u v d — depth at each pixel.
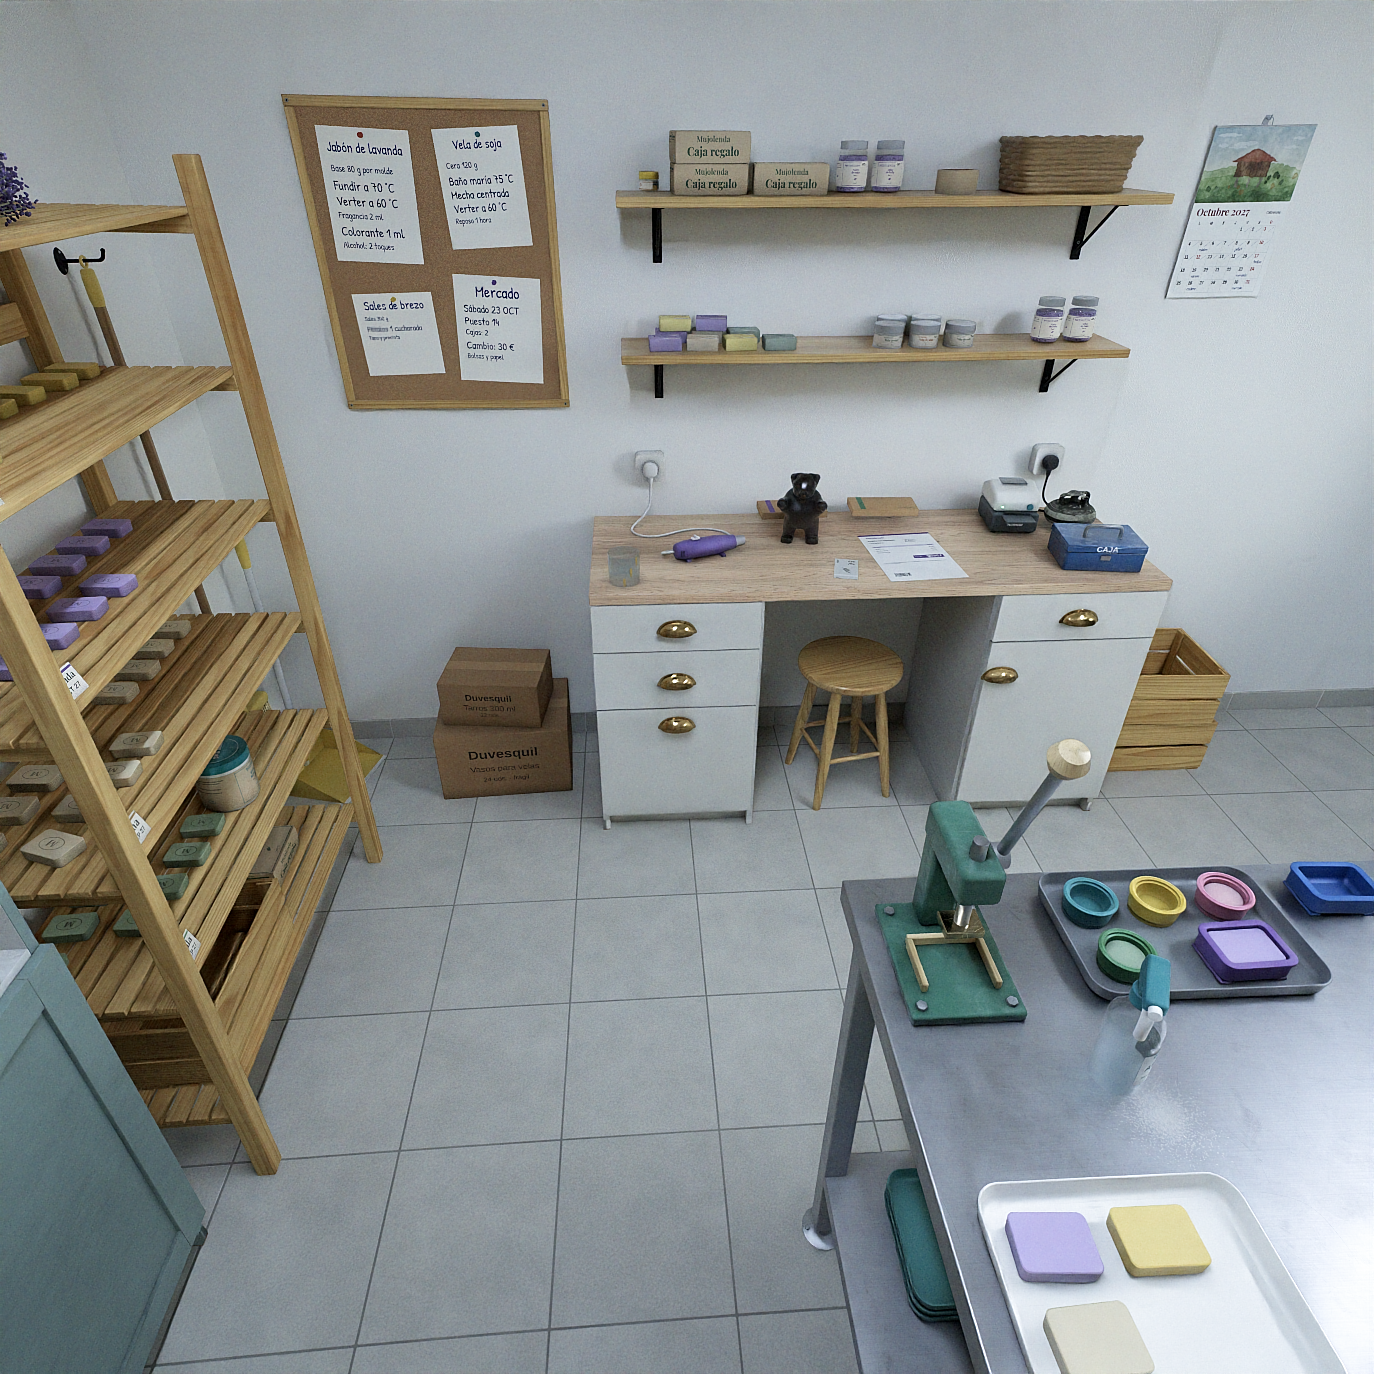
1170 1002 1.061
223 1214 1.684
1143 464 2.619
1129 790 2.760
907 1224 1.425
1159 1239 0.814
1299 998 1.069
